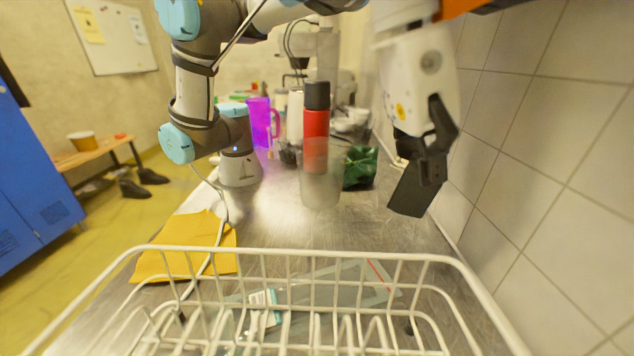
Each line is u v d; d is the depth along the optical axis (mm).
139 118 2827
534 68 276
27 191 1358
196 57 364
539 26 271
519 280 288
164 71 3257
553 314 246
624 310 190
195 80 392
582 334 219
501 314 313
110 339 285
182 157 459
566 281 234
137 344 281
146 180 2328
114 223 1831
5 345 1065
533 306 269
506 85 317
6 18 1611
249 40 422
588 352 214
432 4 203
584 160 222
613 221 199
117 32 2477
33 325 1143
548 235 254
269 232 459
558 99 247
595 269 211
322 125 596
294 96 765
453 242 429
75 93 2079
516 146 298
